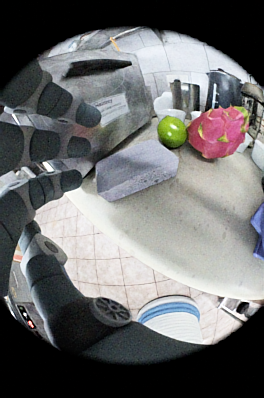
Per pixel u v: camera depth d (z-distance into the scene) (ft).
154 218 0.342
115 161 0.413
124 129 0.539
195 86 0.386
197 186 0.358
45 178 0.192
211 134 0.240
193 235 0.272
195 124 0.299
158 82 0.896
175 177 0.409
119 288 2.222
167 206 0.352
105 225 0.380
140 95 0.467
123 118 0.486
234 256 0.171
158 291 1.941
